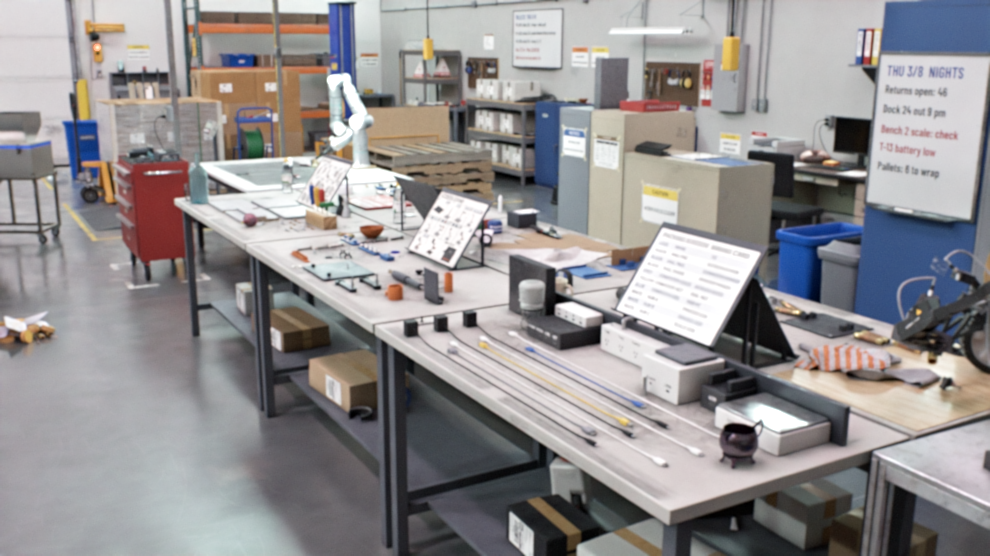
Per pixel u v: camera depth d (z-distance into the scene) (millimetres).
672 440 2261
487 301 3481
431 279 3444
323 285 3700
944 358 2859
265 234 4679
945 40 4306
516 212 4881
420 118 11429
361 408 4148
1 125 8370
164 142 10669
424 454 3759
